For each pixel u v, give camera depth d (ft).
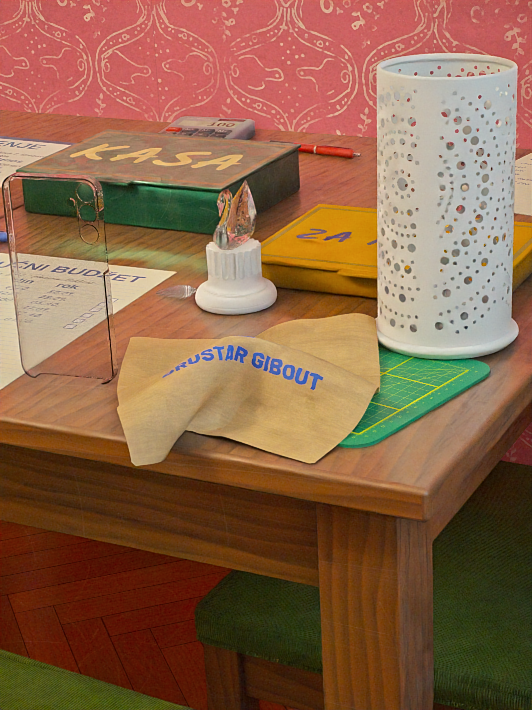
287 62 7.544
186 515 4.018
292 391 3.773
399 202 4.009
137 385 3.906
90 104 8.134
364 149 6.123
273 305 4.559
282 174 5.500
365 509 3.524
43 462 4.176
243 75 7.675
